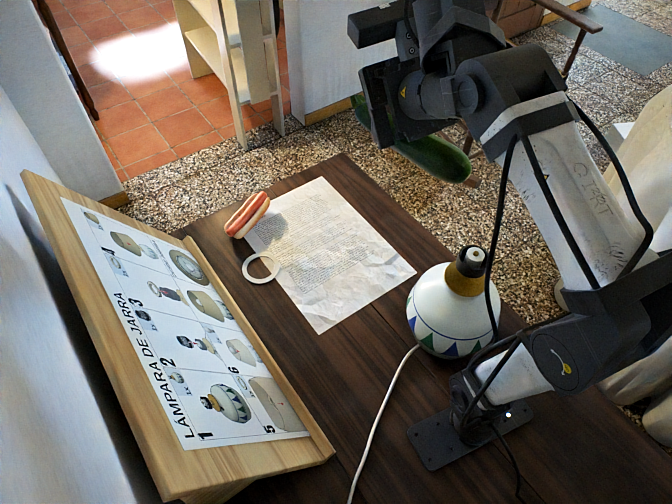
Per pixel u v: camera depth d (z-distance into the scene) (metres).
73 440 0.341
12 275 0.426
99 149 1.912
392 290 0.901
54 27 2.121
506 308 0.881
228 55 1.989
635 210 0.397
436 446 0.716
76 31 3.099
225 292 0.861
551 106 0.386
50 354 0.404
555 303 1.870
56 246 0.579
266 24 2.035
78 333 0.573
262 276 0.916
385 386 0.784
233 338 0.766
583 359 0.381
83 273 0.571
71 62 2.262
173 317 0.662
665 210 1.336
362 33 0.513
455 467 0.708
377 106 0.571
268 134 2.483
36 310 0.439
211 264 0.932
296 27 2.119
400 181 2.284
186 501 0.572
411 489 0.689
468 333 0.722
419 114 0.536
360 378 0.792
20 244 0.531
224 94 2.696
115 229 0.736
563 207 0.375
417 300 0.758
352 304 0.880
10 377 0.292
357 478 0.693
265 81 2.155
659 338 0.386
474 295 0.700
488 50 0.448
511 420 0.742
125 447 0.483
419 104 0.517
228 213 1.015
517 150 0.397
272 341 0.831
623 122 2.596
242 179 2.272
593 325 0.358
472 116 0.428
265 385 0.724
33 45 1.536
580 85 2.812
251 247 0.959
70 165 1.885
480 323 0.721
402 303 0.884
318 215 1.015
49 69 1.610
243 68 2.360
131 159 2.347
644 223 0.379
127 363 0.504
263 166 2.331
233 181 2.263
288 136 2.475
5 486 0.217
